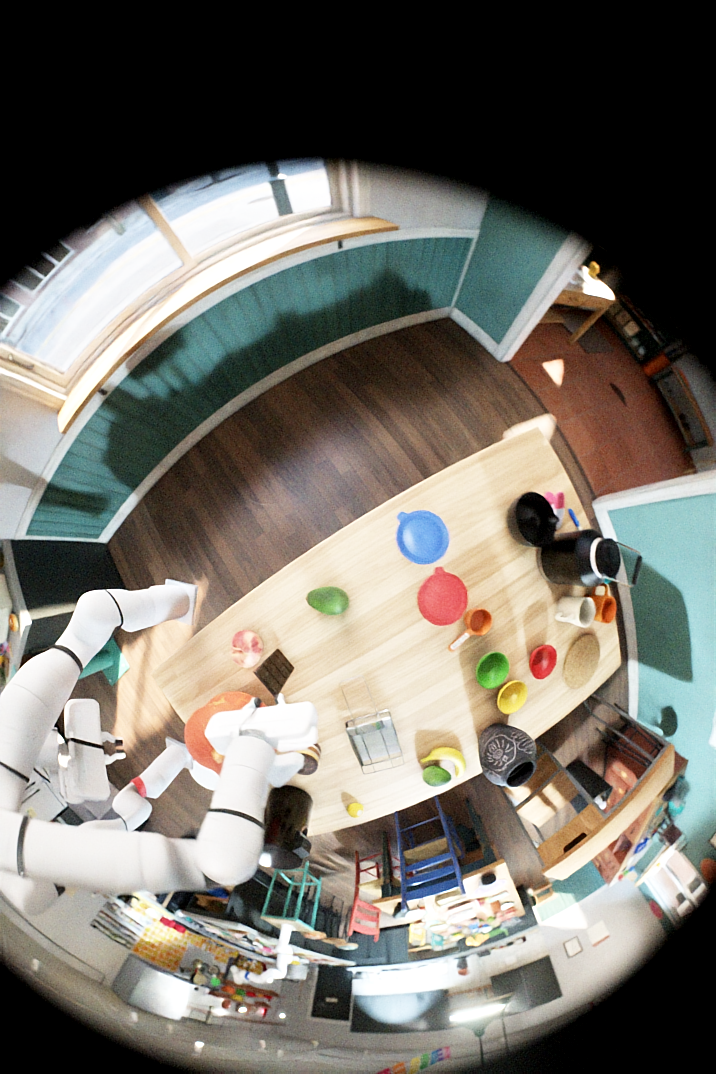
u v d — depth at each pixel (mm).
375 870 2023
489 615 540
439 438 1190
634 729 1110
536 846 887
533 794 1116
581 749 1460
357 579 597
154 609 503
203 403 1069
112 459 989
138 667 1777
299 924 1358
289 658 659
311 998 1451
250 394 1201
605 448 930
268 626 648
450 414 1137
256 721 396
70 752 264
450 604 511
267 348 889
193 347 664
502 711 576
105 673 1848
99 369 430
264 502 1402
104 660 1693
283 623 641
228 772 284
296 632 642
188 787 2020
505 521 517
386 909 1136
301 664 658
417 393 1131
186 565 1542
